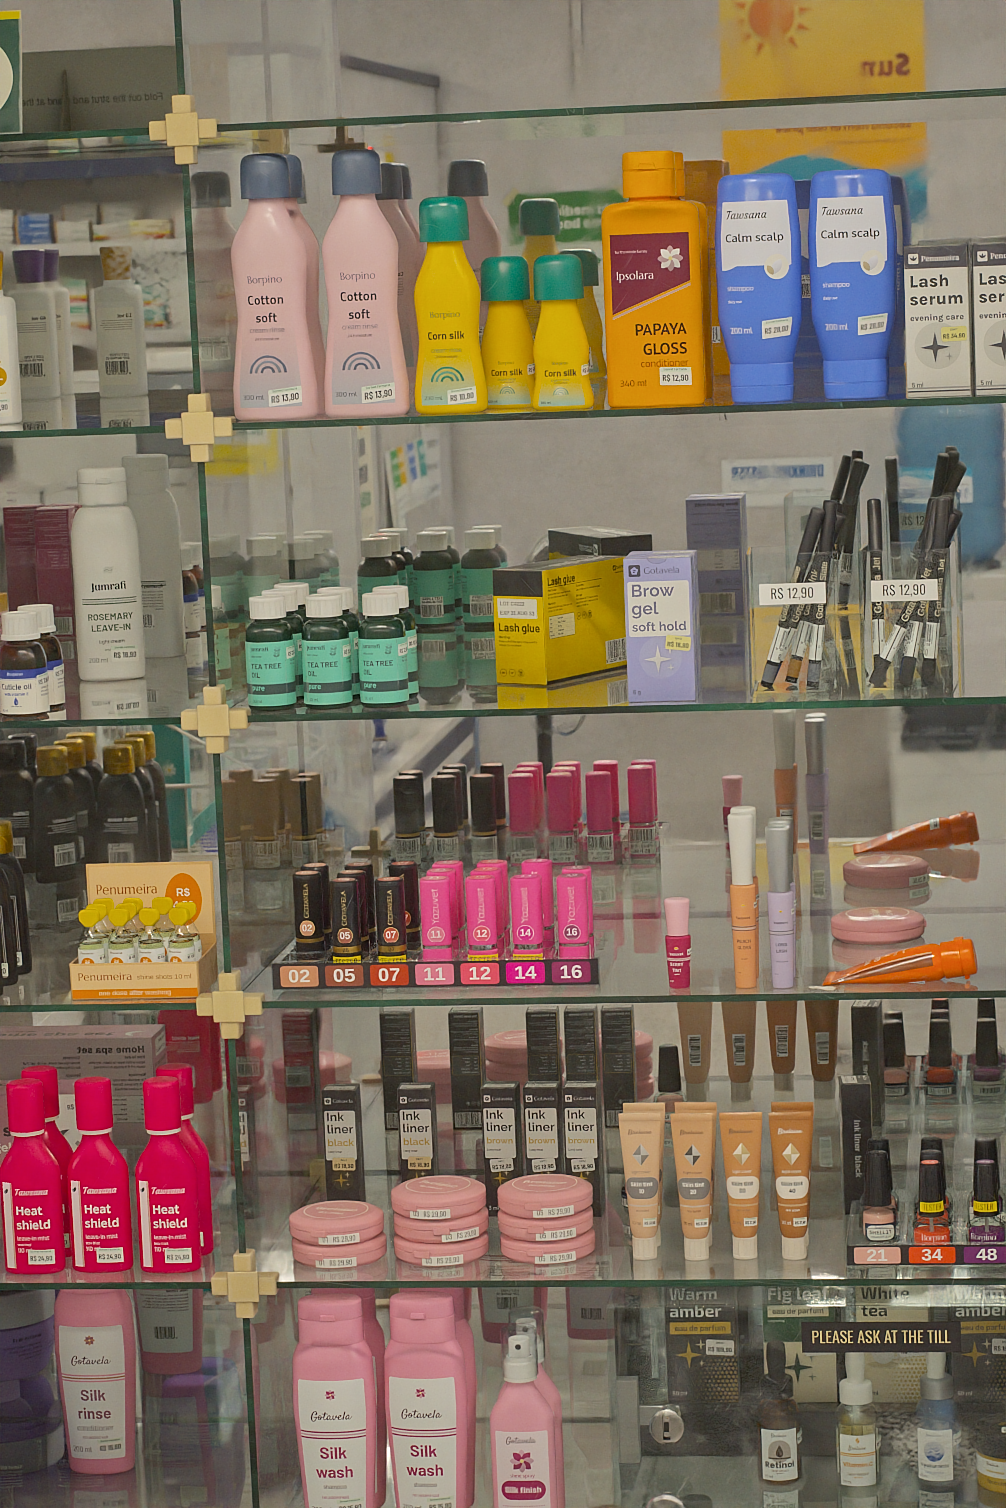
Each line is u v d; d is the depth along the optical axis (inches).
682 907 101.66
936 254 98.16
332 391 100.88
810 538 100.26
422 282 100.32
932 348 98.51
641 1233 104.23
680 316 99.39
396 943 103.08
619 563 107.88
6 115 101.17
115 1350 111.81
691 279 99.34
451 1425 105.50
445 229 99.84
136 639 111.02
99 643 110.71
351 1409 105.55
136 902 105.43
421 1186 105.43
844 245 98.51
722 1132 103.83
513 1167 109.28
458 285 100.11
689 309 99.41
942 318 98.37
